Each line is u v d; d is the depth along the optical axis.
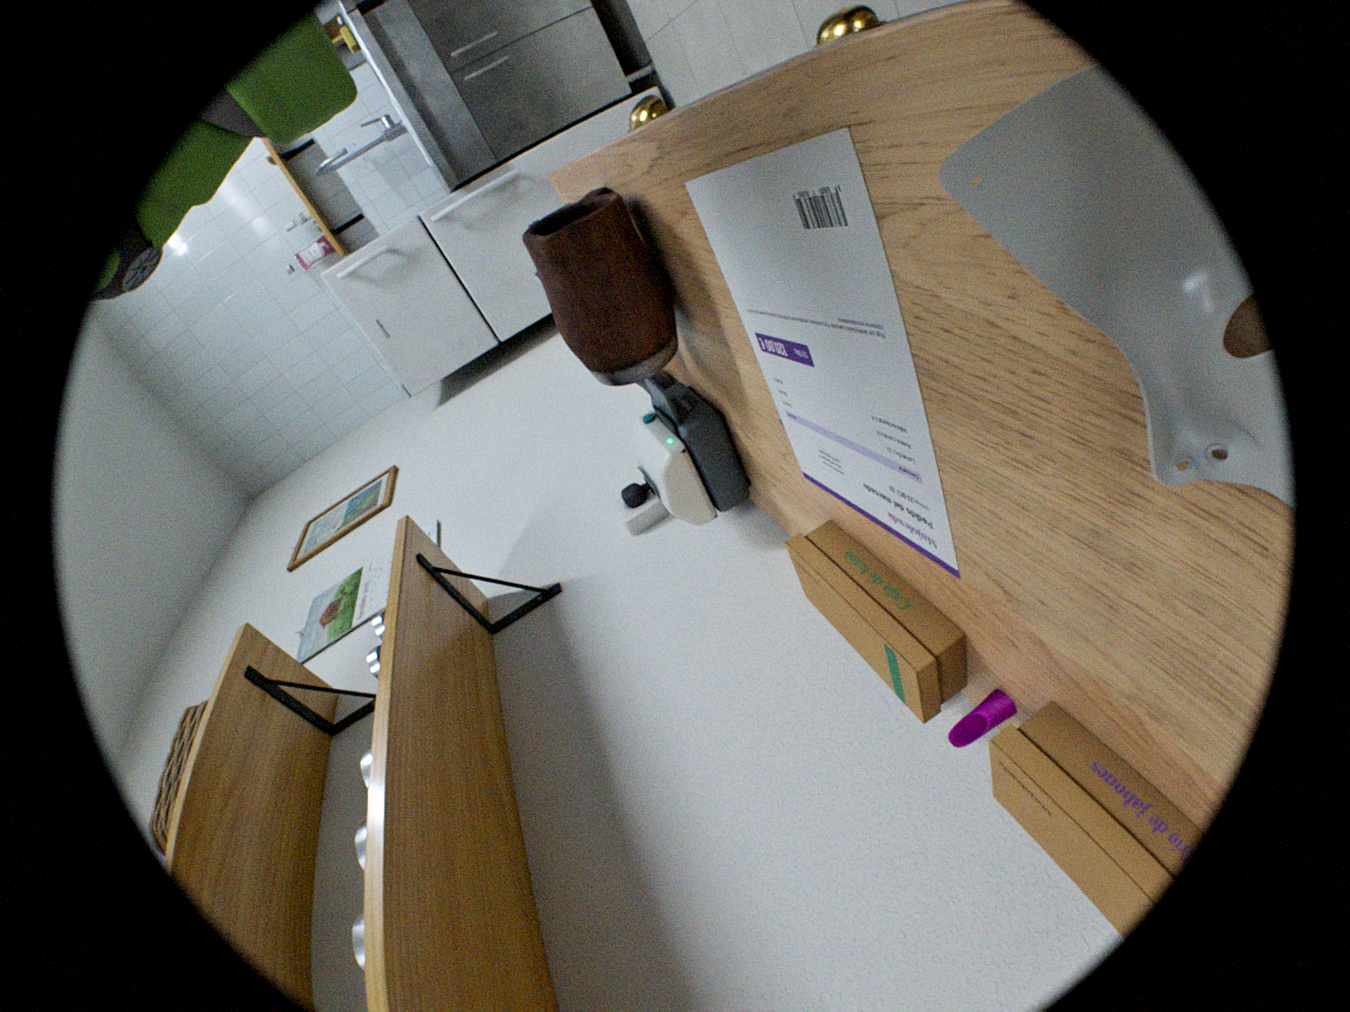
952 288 0.228
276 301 2.199
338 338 2.368
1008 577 0.317
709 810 0.534
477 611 0.884
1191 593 0.192
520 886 0.521
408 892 0.379
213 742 0.639
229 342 2.194
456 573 0.828
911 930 0.387
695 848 0.510
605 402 1.438
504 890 0.492
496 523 1.187
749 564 0.768
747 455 0.710
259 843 0.610
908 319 0.269
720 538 0.836
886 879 0.423
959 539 0.347
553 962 0.475
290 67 0.301
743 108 0.280
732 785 0.544
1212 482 0.161
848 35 0.454
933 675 0.422
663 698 0.660
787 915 0.434
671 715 0.637
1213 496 0.163
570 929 0.495
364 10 1.594
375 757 0.468
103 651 1.322
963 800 0.442
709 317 0.535
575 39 1.688
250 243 2.056
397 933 0.341
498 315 2.033
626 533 0.951
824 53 0.206
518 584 0.880
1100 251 0.137
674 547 0.866
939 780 0.464
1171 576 0.199
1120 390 0.179
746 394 0.570
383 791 0.433
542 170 1.853
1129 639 0.242
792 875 0.457
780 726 0.570
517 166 1.818
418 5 1.469
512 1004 0.391
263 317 2.206
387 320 1.898
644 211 0.520
